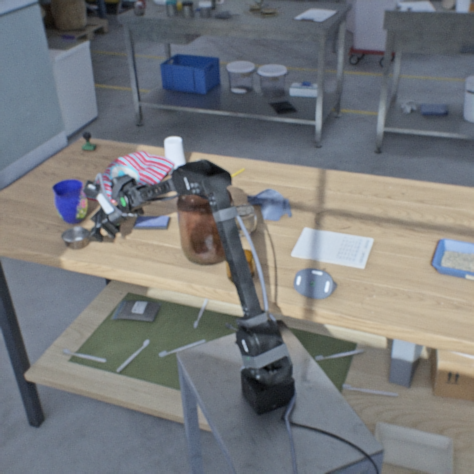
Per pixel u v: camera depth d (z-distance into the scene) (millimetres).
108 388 2280
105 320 2604
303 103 4901
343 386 2232
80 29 7323
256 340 1373
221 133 4975
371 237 1894
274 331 1395
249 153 4637
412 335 1542
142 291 2764
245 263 1374
